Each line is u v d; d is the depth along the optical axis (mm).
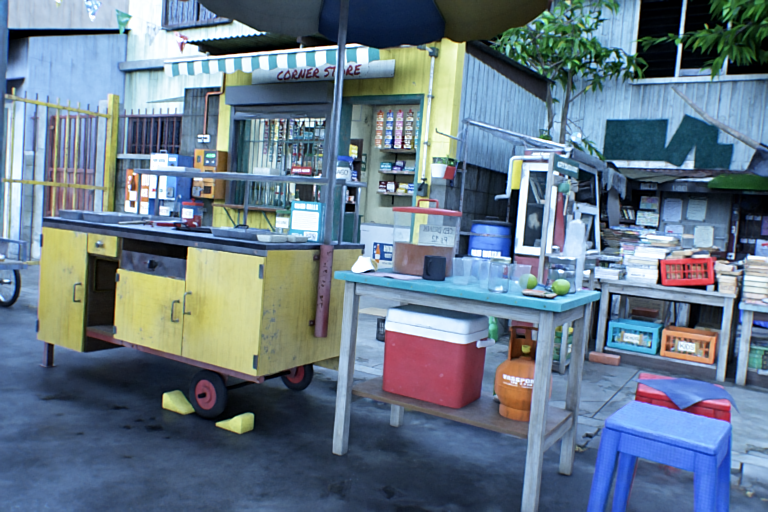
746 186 6890
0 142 1211
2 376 3204
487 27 3331
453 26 3548
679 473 2616
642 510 2238
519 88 6927
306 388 3418
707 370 4422
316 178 3089
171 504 2010
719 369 4374
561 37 8003
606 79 8439
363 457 2520
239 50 6647
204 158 6536
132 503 1997
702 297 4427
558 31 7430
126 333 3015
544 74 7946
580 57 8002
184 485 2150
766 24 6555
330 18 3679
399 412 2904
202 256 2738
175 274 2853
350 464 2440
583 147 8622
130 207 7470
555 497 2288
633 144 8246
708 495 1683
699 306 5673
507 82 6611
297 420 2894
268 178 3251
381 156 8869
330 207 2822
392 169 8616
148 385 3247
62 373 3338
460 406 2407
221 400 2755
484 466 2525
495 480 2397
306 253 2782
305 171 6177
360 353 4365
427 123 5350
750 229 7791
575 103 8670
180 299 2814
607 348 4770
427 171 5407
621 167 8382
